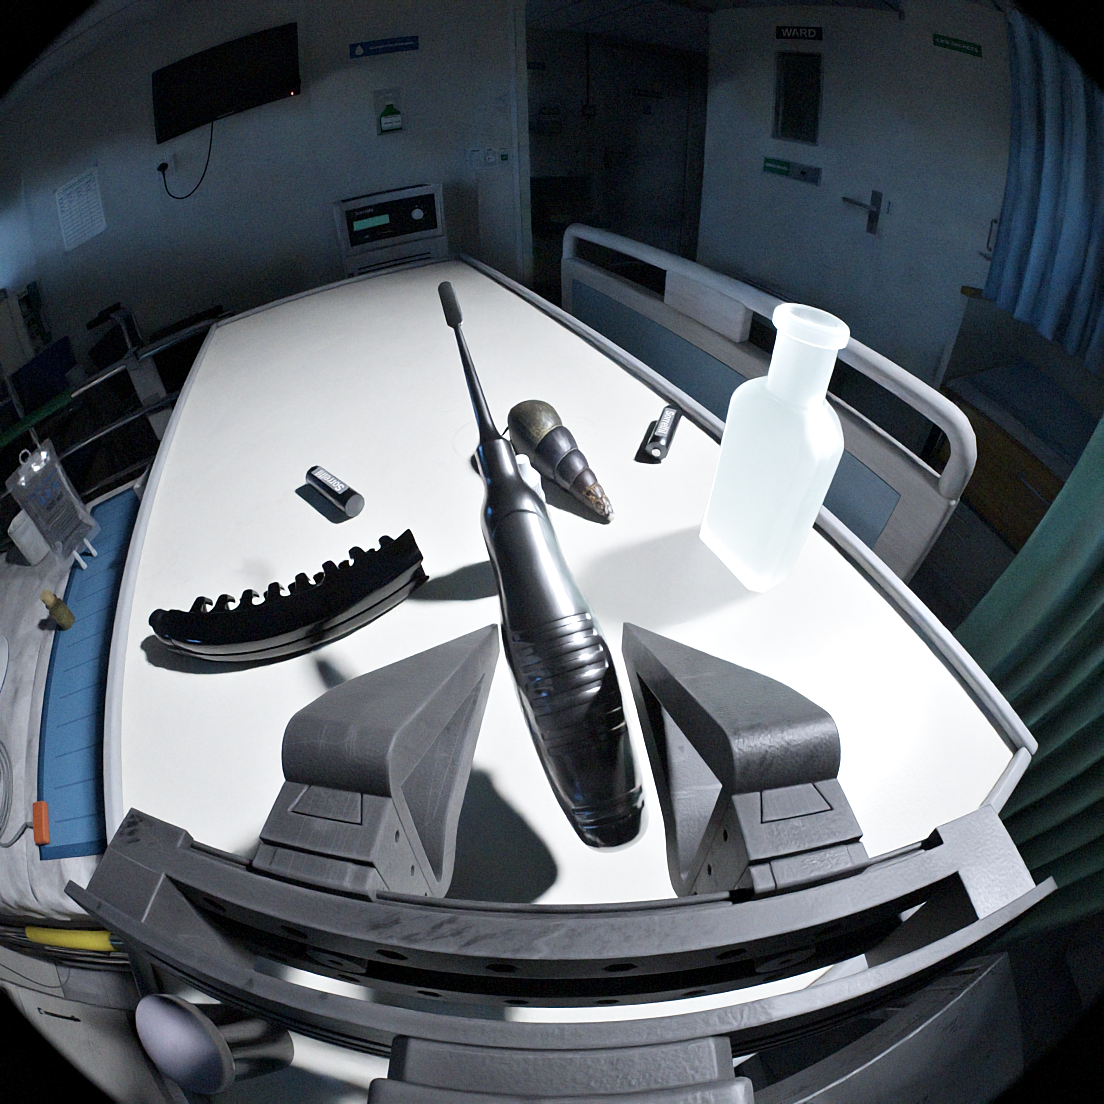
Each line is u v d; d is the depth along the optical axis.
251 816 0.148
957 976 0.149
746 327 0.622
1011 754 0.147
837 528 0.242
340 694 0.082
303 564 0.240
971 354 1.087
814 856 0.054
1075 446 0.843
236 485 0.290
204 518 0.268
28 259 0.799
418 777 0.101
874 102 1.001
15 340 0.575
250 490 0.285
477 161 1.549
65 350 1.113
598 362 0.390
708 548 0.244
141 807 0.139
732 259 2.125
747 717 0.073
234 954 0.054
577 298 0.983
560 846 0.148
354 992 0.105
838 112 1.167
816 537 0.248
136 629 0.206
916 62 0.695
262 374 0.414
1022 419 0.923
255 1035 0.071
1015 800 0.349
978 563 1.132
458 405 0.344
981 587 1.136
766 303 0.554
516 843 0.149
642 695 0.121
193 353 1.334
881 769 0.157
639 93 2.761
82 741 0.386
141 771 0.151
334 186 1.391
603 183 3.278
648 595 0.224
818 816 0.060
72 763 0.361
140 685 0.182
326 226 1.488
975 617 0.465
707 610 0.217
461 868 0.142
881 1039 0.133
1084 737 0.286
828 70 1.059
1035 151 0.447
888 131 1.039
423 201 1.422
